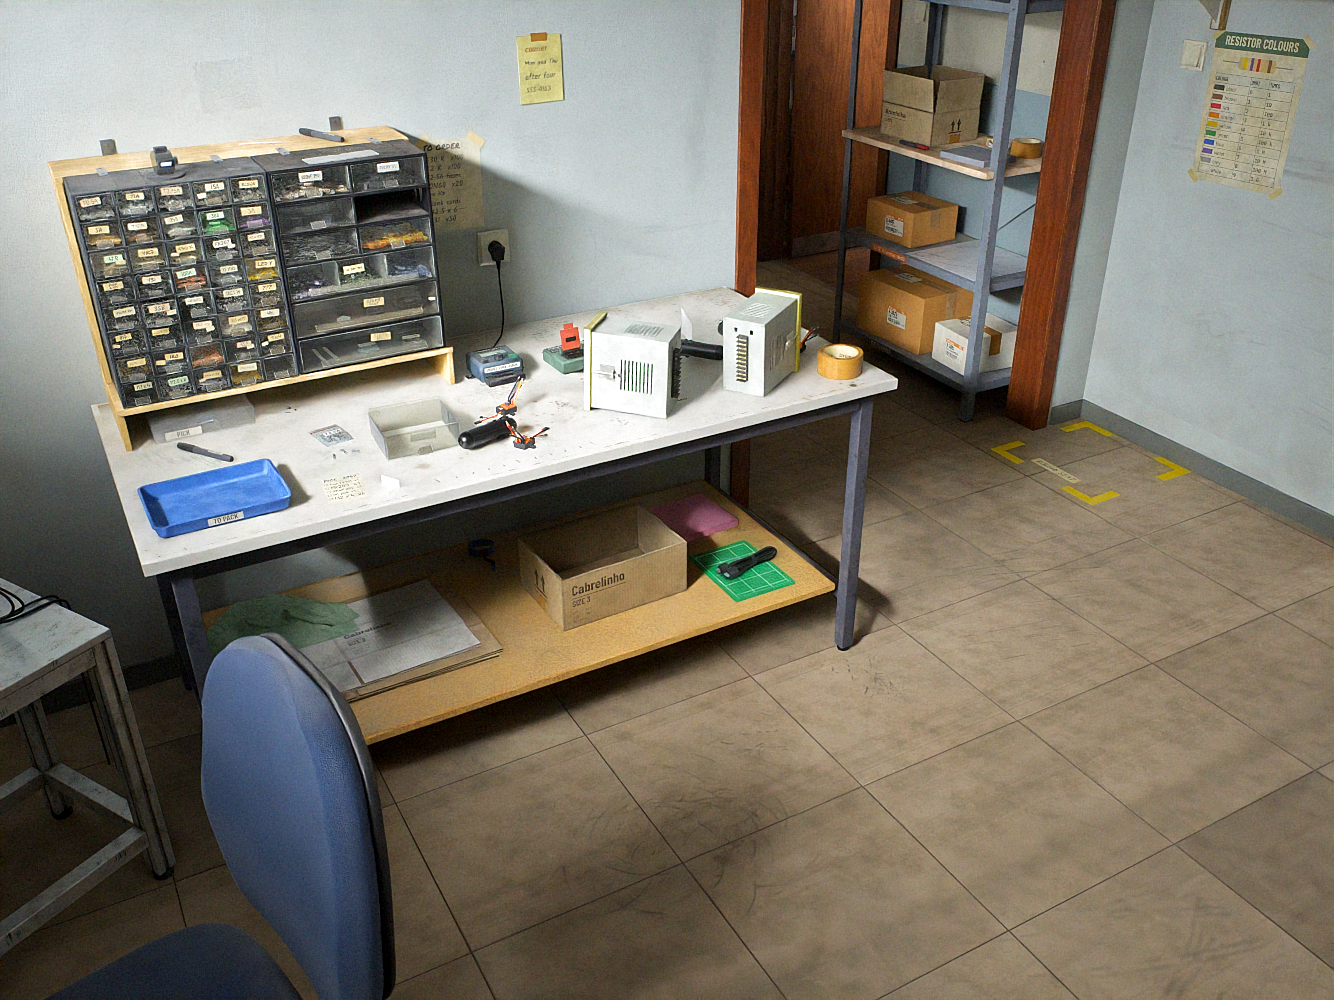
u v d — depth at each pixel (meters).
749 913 2.283
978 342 4.079
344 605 2.831
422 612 2.807
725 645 3.050
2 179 2.314
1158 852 2.420
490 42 2.666
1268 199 3.426
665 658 3.002
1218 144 3.522
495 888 2.340
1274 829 2.472
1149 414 3.991
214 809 1.591
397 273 2.507
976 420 4.237
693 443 2.500
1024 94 4.132
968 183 4.478
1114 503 3.699
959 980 2.146
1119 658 2.994
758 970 2.168
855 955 2.196
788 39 5.407
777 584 2.949
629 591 2.832
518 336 2.903
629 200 3.007
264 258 2.465
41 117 2.302
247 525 2.097
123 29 2.307
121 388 2.315
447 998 2.118
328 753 1.306
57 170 2.271
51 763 2.453
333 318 2.526
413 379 2.670
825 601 3.225
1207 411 3.785
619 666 2.973
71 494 2.635
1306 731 2.745
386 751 2.697
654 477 3.427
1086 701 2.844
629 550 3.092
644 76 2.884
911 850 2.425
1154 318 3.879
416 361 2.764
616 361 2.446
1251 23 3.343
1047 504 3.695
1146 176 3.773
